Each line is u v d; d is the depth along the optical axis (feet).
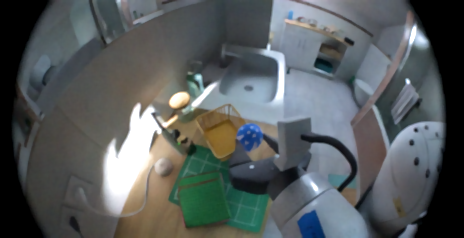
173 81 1.700
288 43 6.247
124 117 1.053
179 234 0.958
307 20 5.543
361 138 3.929
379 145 2.707
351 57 5.826
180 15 1.323
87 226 0.485
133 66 1.000
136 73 1.065
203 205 1.106
